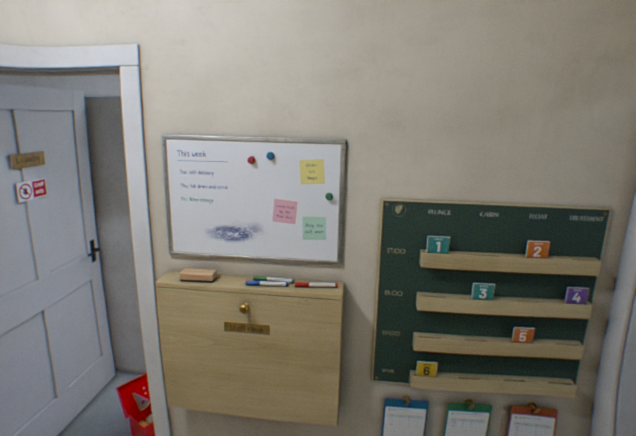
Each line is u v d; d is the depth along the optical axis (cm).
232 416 148.0
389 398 136.0
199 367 133.0
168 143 126.5
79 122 243.0
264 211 127.7
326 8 113.0
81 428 240.1
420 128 117.2
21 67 126.4
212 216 130.2
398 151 119.4
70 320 243.0
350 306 132.4
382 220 123.8
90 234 259.3
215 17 117.1
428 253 120.7
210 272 128.6
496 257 118.5
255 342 128.2
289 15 114.6
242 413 135.1
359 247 127.5
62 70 126.7
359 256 128.1
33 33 124.6
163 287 128.2
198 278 127.8
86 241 256.3
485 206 119.1
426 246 124.0
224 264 134.4
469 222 120.8
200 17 117.6
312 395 130.1
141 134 126.4
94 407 257.1
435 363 129.2
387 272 127.3
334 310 122.5
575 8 105.3
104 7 120.1
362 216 125.1
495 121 114.3
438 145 117.7
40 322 218.2
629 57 106.6
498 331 127.3
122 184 262.4
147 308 140.3
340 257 127.7
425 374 130.5
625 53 106.5
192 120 124.8
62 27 123.1
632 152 111.5
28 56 125.1
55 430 233.1
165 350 133.1
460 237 122.1
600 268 119.8
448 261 120.5
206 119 124.2
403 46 112.8
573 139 112.7
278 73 118.6
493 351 125.3
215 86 121.6
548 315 120.6
